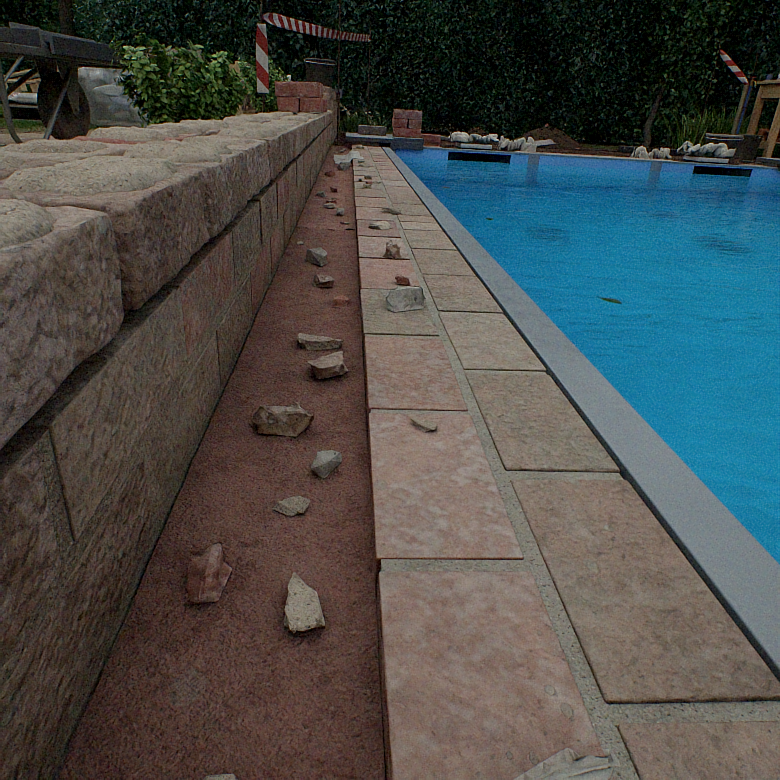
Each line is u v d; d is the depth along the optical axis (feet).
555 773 0.813
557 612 1.184
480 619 1.147
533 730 0.944
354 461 1.777
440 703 0.978
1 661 0.778
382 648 1.089
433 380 2.149
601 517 1.464
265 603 1.277
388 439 1.743
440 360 2.325
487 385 2.135
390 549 1.317
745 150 23.074
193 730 1.020
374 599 1.291
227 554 1.405
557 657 1.076
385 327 2.629
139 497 1.288
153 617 1.221
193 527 1.476
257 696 1.069
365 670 1.135
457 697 0.990
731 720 0.990
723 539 1.404
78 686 1.009
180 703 1.061
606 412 1.979
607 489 1.577
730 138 17.287
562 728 0.950
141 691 1.067
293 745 1.004
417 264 3.752
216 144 2.262
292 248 4.320
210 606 1.265
